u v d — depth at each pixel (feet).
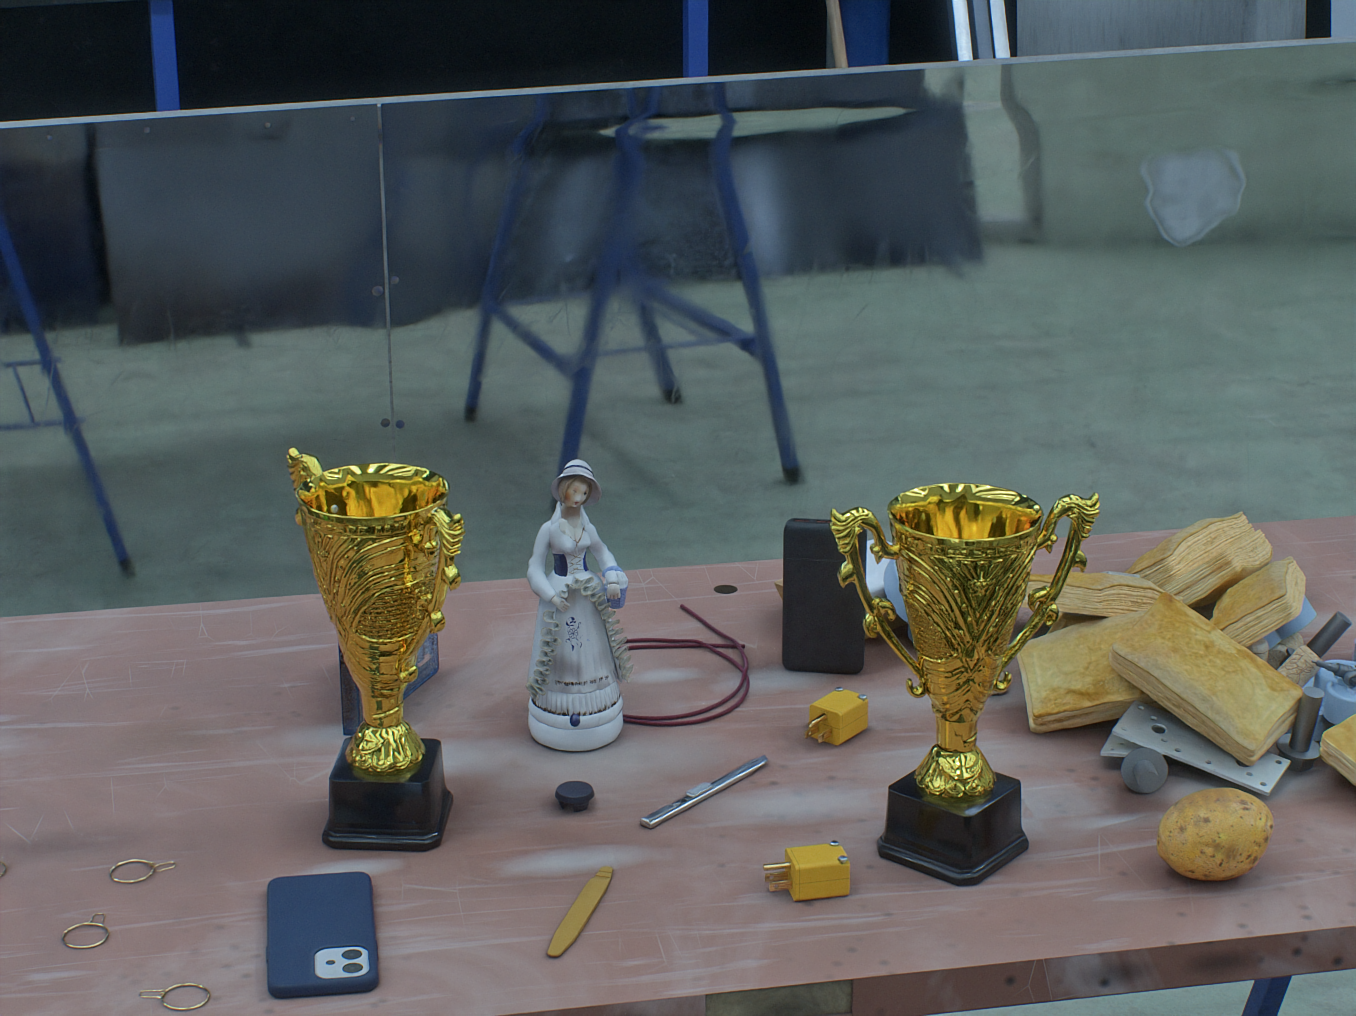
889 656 7.513
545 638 6.887
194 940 6.084
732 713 7.176
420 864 6.411
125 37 17.586
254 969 5.968
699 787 6.722
